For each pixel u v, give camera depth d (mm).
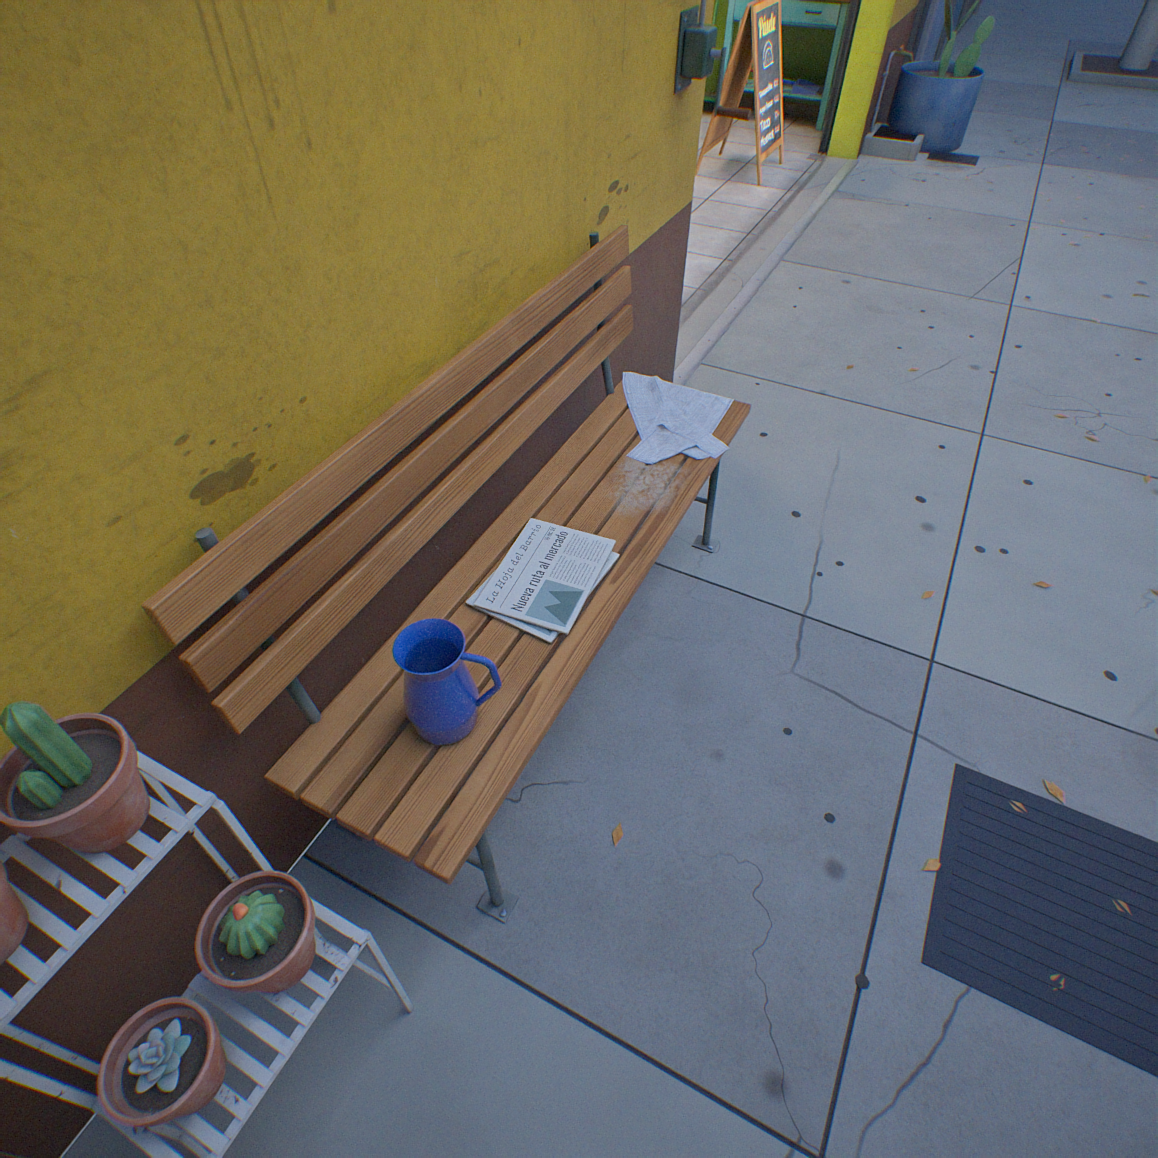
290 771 1242
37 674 906
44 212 745
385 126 1116
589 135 1675
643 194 2052
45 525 853
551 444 2057
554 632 1447
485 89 1296
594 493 1766
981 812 1663
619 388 2099
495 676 1195
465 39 1208
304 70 959
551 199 1620
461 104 1253
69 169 753
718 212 4303
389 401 1347
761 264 3786
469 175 1336
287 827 1513
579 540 1622
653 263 2292
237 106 893
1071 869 1574
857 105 4812
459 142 1281
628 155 1887
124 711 1043
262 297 1019
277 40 911
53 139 731
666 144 2078
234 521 1109
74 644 938
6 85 683
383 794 1213
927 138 5042
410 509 1528
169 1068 871
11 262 734
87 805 815
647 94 1868
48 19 695
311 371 1148
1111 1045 1345
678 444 1884
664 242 2317
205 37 831
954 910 1513
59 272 777
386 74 1084
